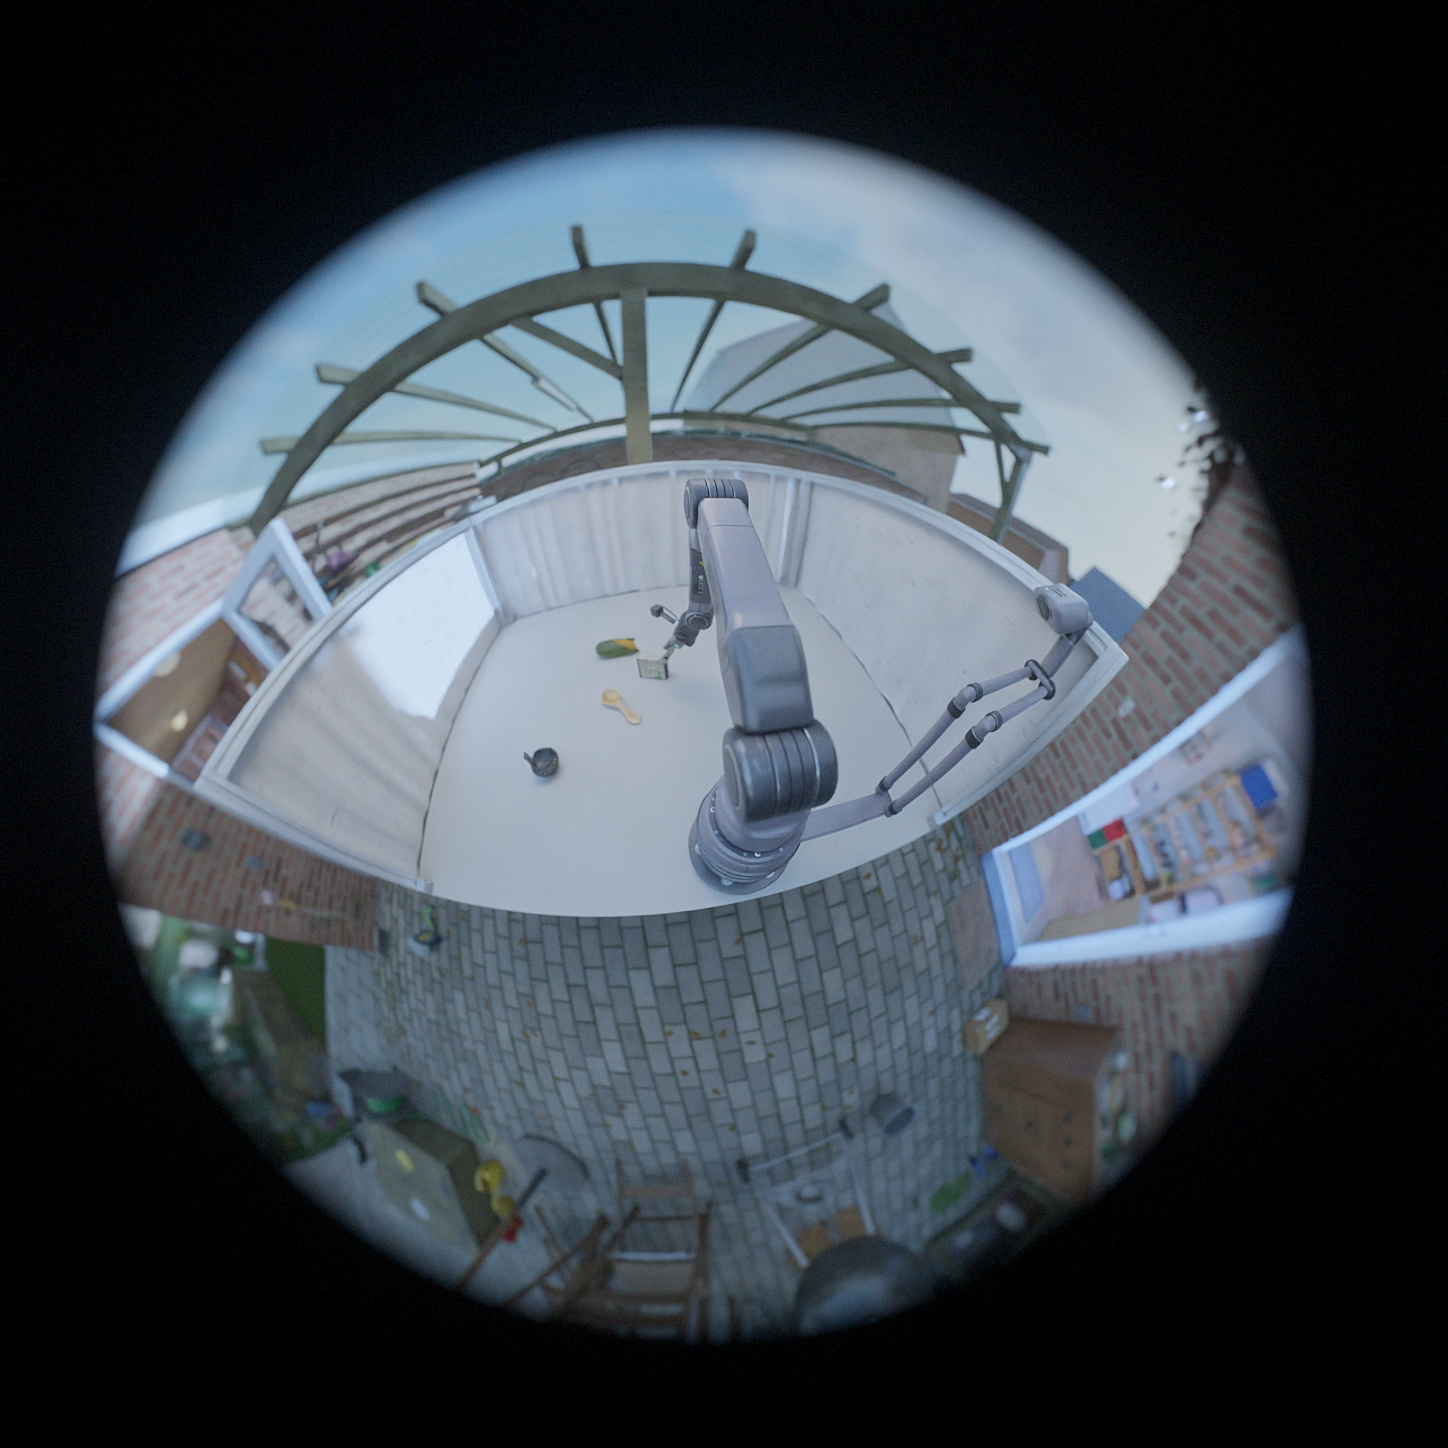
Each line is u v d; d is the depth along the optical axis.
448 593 0.656
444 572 0.603
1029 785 0.773
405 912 0.827
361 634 0.287
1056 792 0.570
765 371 0.751
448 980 0.663
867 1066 0.489
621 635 0.984
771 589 0.251
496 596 0.972
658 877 0.517
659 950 1.022
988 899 0.929
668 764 0.671
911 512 0.408
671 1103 0.451
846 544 0.783
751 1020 0.789
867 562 0.718
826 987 0.860
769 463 2.826
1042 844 1.003
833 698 0.801
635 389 0.422
